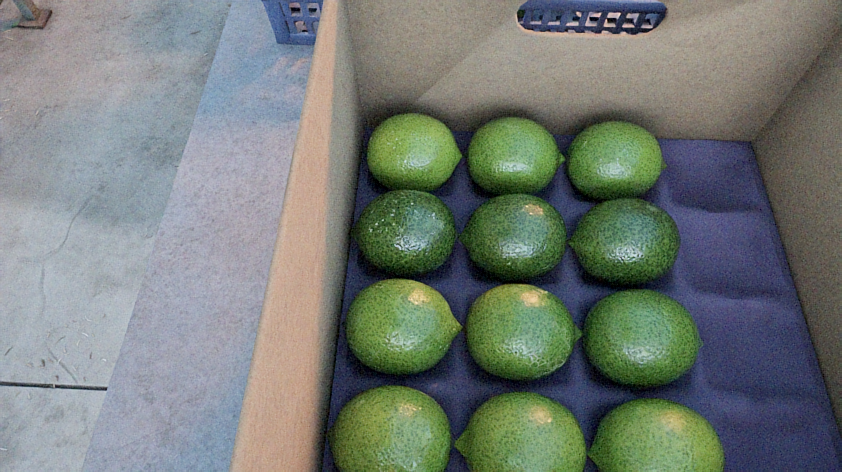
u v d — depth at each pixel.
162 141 1.607
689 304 0.361
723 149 0.426
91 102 1.680
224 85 0.599
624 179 0.379
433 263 0.359
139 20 1.858
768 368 0.355
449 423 0.309
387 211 0.352
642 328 0.313
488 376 0.349
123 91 1.702
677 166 0.429
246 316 0.470
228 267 0.493
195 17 1.865
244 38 0.635
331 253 0.323
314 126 0.265
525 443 0.283
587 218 0.363
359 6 0.343
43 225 1.470
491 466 0.286
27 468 1.178
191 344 0.458
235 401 0.436
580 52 0.365
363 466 0.284
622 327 0.317
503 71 0.382
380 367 0.325
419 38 0.362
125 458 0.415
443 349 0.328
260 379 0.197
